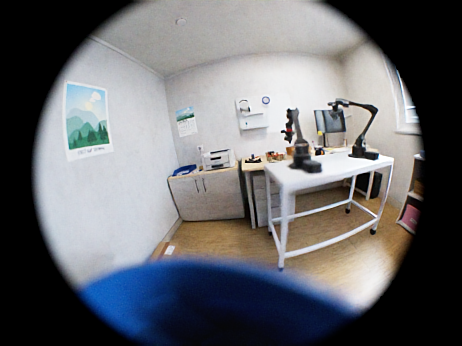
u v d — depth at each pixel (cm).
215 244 120.3
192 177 146.7
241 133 170.5
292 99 148.6
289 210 121.9
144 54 88.0
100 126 64.7
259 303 21.0
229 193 147.2
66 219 33.1
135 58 87.4
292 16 56.5
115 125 80.4
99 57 45.5
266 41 105.2
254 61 138.4
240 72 145.9
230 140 174.8
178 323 23.8
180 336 23.7
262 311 20.3
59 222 27.8
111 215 69.1
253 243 112.9
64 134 35.4
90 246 43.8
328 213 121.4
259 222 129.2
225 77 150.2
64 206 33.7
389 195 83.2
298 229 114.8
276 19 65.1
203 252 110.7
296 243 98.0
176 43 89.7
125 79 83.5
